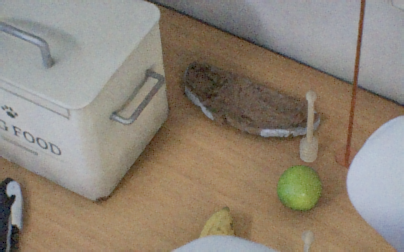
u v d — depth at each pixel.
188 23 1.284
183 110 1.193
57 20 1.055
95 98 0.994
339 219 1.085
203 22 1.295
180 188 1.121
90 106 0.992
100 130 1.032
